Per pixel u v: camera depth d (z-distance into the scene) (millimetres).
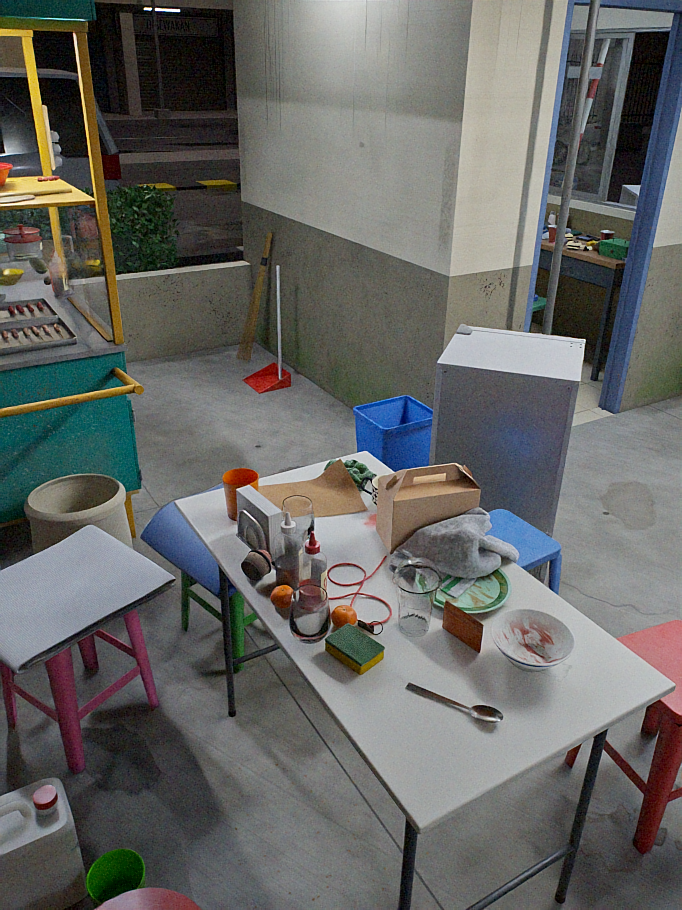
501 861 1875
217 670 2444
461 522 1715
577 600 2801
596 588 2868
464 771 1228
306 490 2025
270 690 2370
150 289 4784
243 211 4988
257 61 4357
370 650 1432
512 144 3166
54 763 2110
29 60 2905
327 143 3900
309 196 4185
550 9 2992
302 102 4024
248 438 3955
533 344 2780
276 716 2277
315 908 1761
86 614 1958
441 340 3434
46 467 2727
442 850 1898
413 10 3098
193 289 4932
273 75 4231
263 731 2225
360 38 3454
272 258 4767
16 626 1906
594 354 5223
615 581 2909
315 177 4082
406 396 3478
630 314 4067
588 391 4622
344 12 3516
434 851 1895
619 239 4637
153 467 3654
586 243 4857
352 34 3500
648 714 2203
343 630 1481
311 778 2082
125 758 2129
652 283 4018
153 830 1932
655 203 3786
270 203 4619
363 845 1906
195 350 5118
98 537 2247
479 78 2953
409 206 3417
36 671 2425
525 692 1386
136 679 2402
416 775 1220
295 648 1479
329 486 2037
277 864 1856
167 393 4469
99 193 2444
